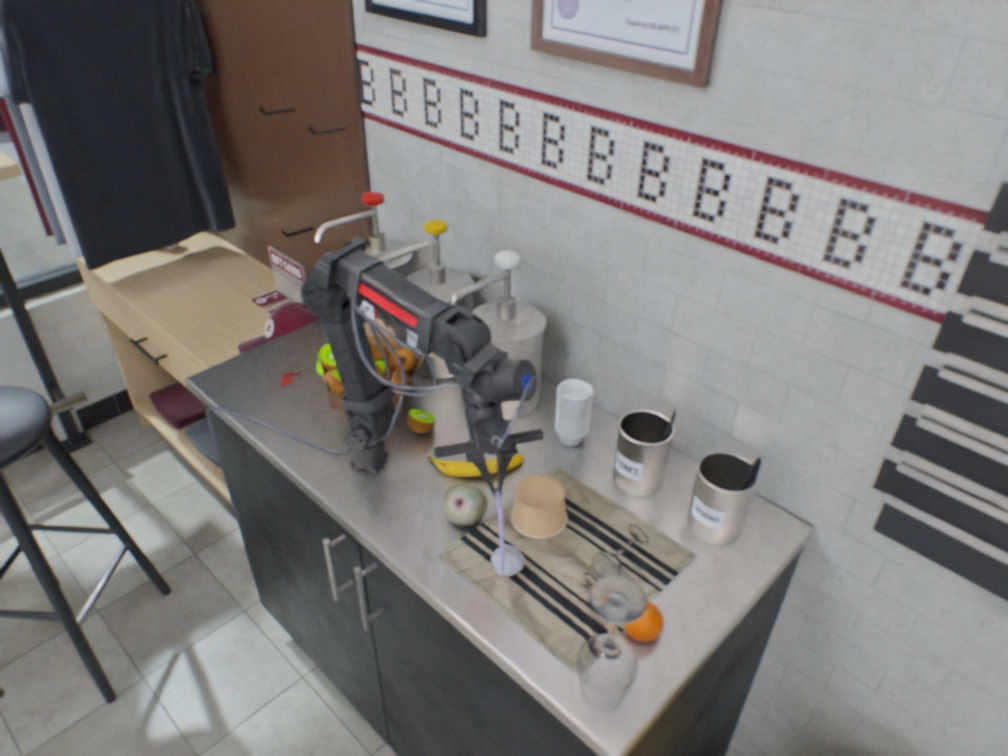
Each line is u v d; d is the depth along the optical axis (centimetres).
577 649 107.1
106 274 228.8
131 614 217.0
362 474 136.3
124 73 183.7
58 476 263.5
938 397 98.8
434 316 107.6
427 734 151.4
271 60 182.5
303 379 160.1
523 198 144.5
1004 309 88.1
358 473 136.5
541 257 147.9
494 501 131.0
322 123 178.3
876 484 110.9
